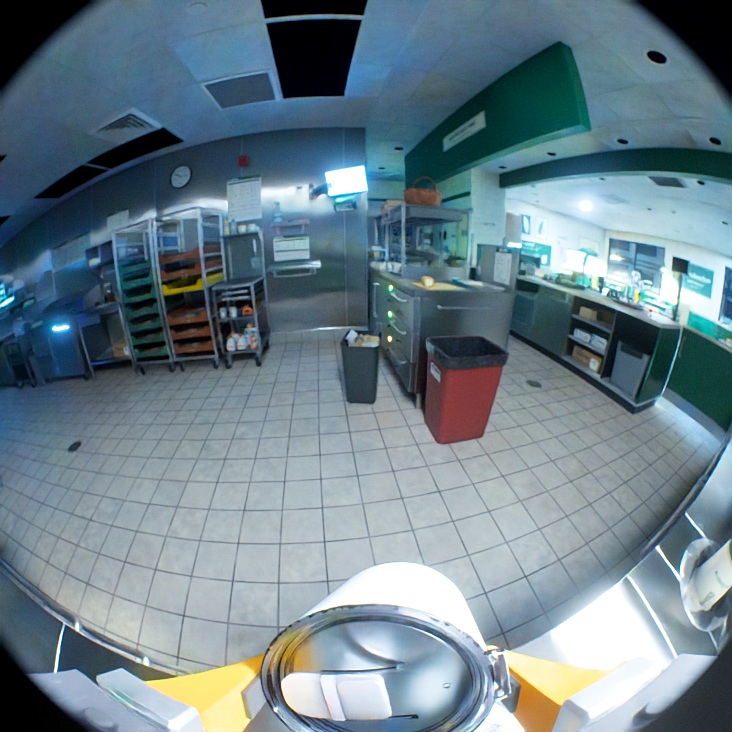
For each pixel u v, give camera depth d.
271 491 1.381
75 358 2.309
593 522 1.000
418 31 0.815
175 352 2.658
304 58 1.117
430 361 1.736
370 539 1.128
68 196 1.949
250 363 2.968
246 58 0.984
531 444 1.658
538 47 0.660
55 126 0.561
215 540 1.051
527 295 3.371
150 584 0.741
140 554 0.864
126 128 1.250
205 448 1.665
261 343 2.965
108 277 2.702
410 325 1.868
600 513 1.035
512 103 1.212
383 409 2.135
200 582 0.831
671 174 1.051
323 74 1.371
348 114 2.188
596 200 3.795
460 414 1.635
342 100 1.864
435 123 2.325
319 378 2.624
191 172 2.424
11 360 1.933
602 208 4.199
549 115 0.969
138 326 2.451
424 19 0.683
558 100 0.839
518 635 0.608
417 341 1.904
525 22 0.469
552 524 1.066
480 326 1.875
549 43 0.573
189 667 0.453
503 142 1.490
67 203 2.008
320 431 1.889
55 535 0.709
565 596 0.697
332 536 1.141
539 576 0.829
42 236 2.031
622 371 1.928
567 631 0.126
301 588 0.888
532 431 1.785
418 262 6.284
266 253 3.055
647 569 0.142
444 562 0.990
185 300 2.921
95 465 1.323
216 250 2.741
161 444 1.651
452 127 2.106
